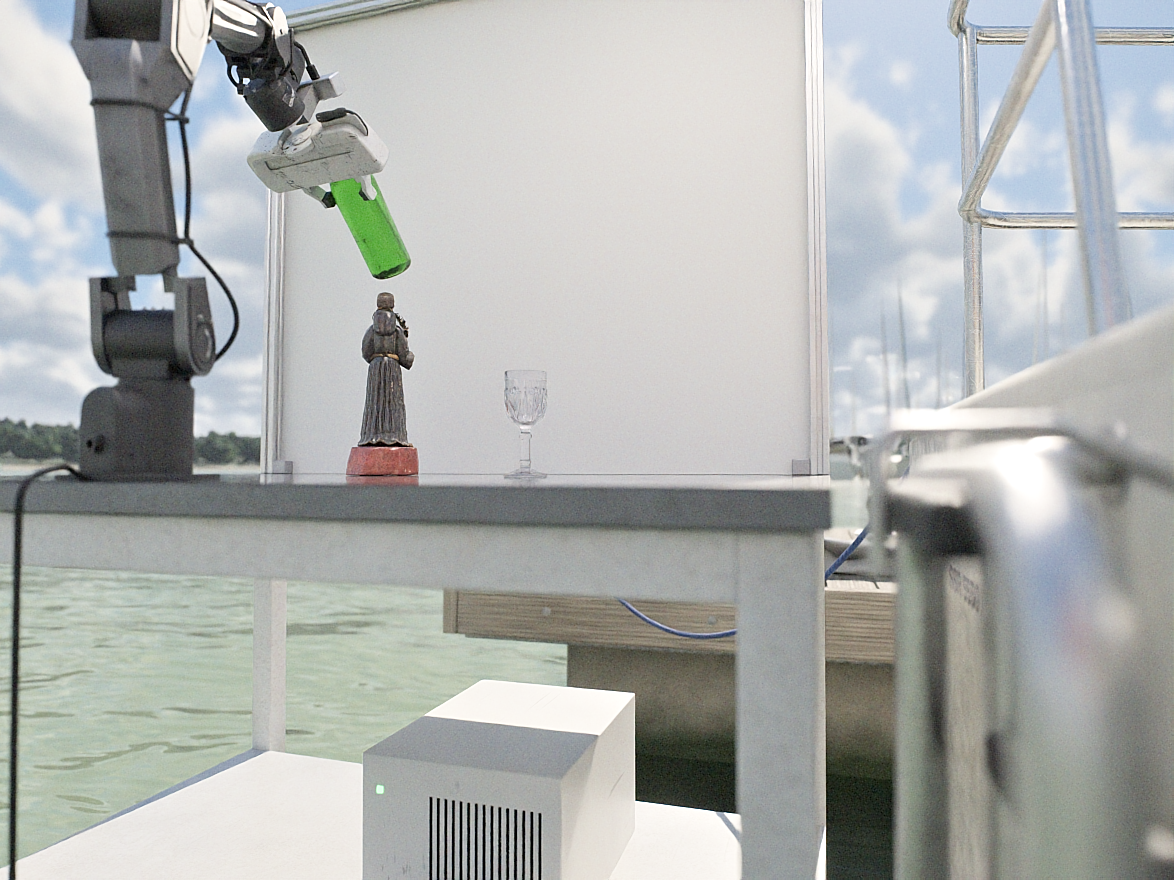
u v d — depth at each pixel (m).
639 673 2.117
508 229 1.444
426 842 0.900
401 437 1.132
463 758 0.911
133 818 1.199
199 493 0.559
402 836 0.910
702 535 0.457
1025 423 0.255
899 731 0.371
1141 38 1.093
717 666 2.057
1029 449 0.373
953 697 0.808
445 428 1.468
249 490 0.545
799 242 1.282
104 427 0.613
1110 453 0.247
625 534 0.472
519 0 1.455
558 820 0.852
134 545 0.589
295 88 0.970
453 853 0.888
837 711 1.965
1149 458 0.245
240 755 1.470
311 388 1.563
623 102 1.384
